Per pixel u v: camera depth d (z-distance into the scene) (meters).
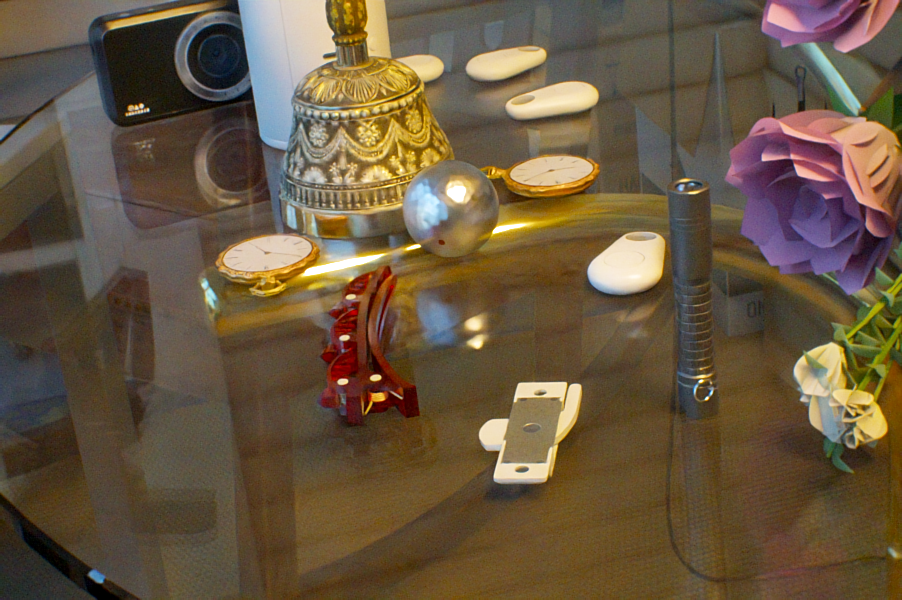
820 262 0.611
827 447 0.554
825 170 0.581
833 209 0.591
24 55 2.616
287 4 0.848
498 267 0.721
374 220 0.765
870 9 0.578
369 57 0.782
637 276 0.676
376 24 0.873
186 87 0.957
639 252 0.692
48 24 2.600
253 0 0.857
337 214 0.766
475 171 0.724
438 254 0.730
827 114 0.607
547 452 0.558
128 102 0.947
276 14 0.852
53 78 2.636
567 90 0.897
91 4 2.609
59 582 1.870
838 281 0.612
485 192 0.719
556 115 0.893
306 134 0.772
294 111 0.780
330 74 0.772
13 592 1.862
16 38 2.593
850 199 0.579
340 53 0.771
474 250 0.731
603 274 0.680
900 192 0.598
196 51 0.950
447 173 0.717
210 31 0.948
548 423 0.575
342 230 0.768
